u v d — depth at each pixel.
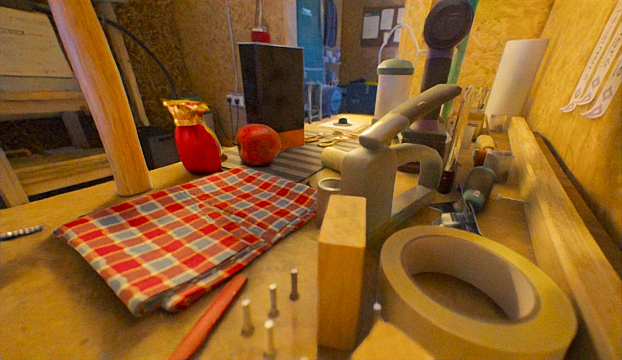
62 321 0.198
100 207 0.331
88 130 2.346
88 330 0.191
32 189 1.696
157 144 2.186
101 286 0.223
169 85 2.802
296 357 0.173
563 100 0.687
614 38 0.514
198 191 0.347
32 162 1.808
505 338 0.150
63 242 0.273
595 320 0.165
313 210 0.323
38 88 1.627
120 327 0.192
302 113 0.554
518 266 0.202
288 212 0.312
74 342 0.184
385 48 5.189
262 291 0.218
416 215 0.336
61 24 0.283
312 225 0.306
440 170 0.354
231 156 0.504
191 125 0.397
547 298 0.178
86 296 0.215
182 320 0.195
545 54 1.175
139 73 2.553
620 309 0.174
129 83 2.414
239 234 0.272
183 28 2.718
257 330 0.188
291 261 0.250
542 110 0.880
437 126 0.438
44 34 1.612
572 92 0.639
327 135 0.662
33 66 1.599
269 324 0.163
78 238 0.256
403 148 0.277
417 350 0.097
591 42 0.632
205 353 0.175
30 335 0.190
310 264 0.247
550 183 0.343
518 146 0.529
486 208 0.361
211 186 0.363
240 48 0.478
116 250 0.242
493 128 0.780
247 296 0.213
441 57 0.416
